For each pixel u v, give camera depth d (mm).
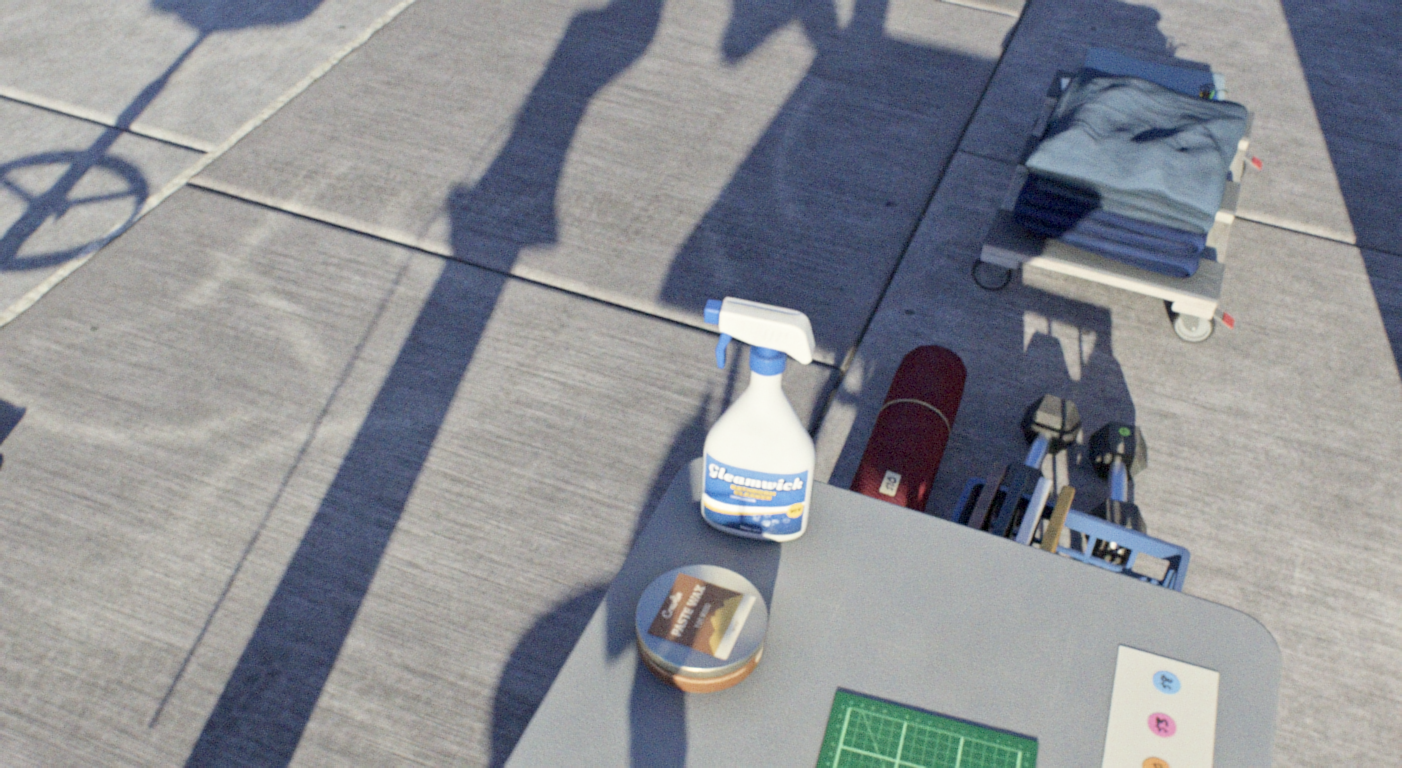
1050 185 2642
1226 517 2408
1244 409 2623
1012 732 1189
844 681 1221
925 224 3035
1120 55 3631
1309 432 2583
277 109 3260
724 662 1184
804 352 1187
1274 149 3336
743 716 1188
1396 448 2561
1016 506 1939
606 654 1231
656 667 1202
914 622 1274
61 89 3284
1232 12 3877
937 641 1259
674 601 1230
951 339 2739
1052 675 1236
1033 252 2698
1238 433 2572
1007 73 3556
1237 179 2985
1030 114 3406
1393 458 2540
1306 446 2554
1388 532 2399
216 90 3313
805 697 1206
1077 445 2527
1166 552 1985
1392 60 3707
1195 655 1260
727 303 1182
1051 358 2709
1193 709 1214
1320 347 2774
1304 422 2603
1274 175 3248
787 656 1238
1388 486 2485
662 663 1187
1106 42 3708
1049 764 1167
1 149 3083
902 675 1228
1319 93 3553
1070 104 2747
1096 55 3600
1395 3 3969
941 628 1270
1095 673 1240
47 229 2871
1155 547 1988
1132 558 2022
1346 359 2749
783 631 1259
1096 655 1255
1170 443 2543
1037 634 1270
